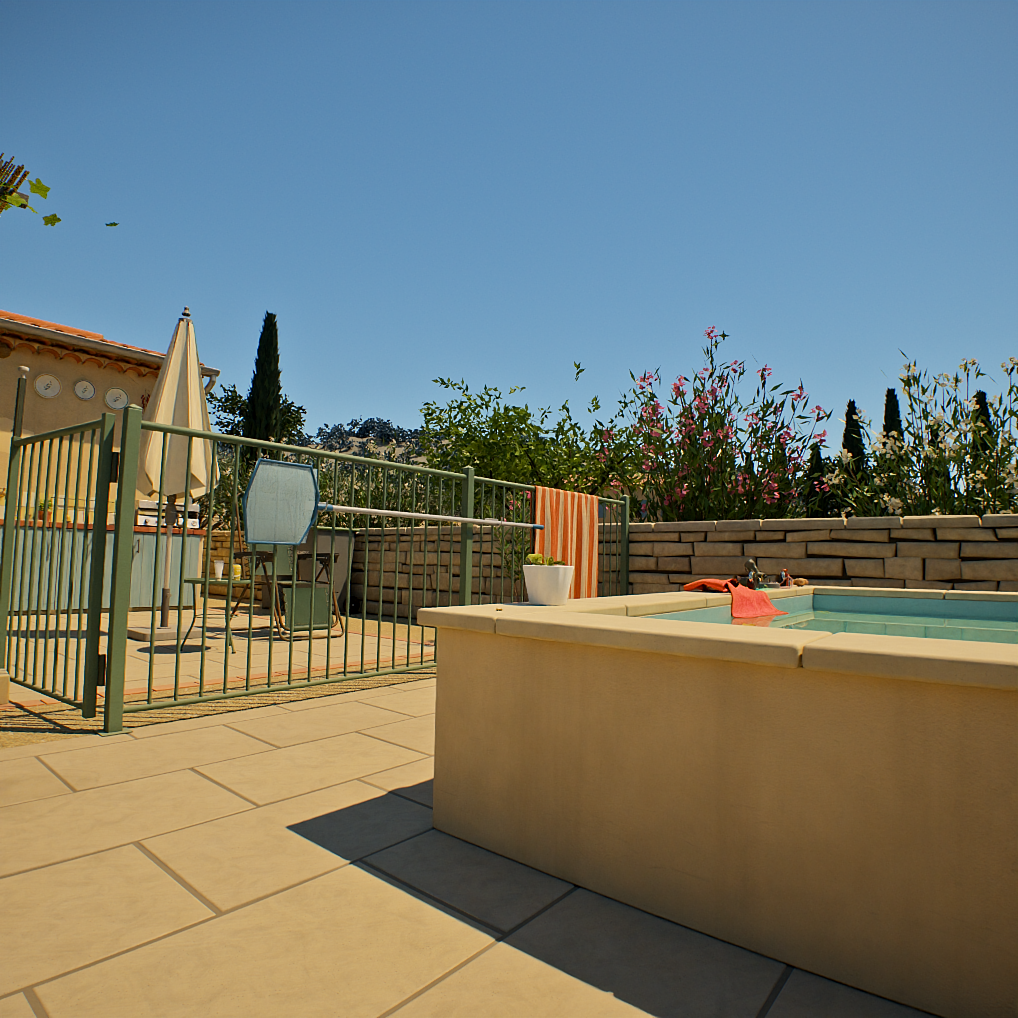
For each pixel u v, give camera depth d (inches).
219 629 204.10
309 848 53.27
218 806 61.34
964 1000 32.00
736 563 175.68
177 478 179.46
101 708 97.36
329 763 76.01
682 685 44.11
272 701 107.39
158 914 41.91
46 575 227.07
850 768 36.92
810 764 38.36
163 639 173.50
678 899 42.86
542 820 50.55
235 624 219.53
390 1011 33.74
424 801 65.00
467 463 383.01
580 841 48.18
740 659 40.58
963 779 33.26
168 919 41.39
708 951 39.67
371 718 98.21
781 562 168.21
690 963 38.41
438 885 47.77
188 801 62.18
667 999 35.02
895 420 1318.02
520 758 52.45
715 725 42.38
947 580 145.42
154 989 34.23
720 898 41.05
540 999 34.97
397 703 108.79
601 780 47.50
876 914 35.22
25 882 44.66
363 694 114.98
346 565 271.84
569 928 42.32
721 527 178.85
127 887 45.17
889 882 34.99
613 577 200.37
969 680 32.61
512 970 37.61
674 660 44.65
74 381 257.03
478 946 40.08
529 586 68.71
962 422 189.64
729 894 40.70
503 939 41.04
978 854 32.44
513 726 53.19
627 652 47.04
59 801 60.03
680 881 42.89
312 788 67.45
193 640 176.65
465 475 141.49
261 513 101.41
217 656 151.06
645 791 45.16
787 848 38.72
